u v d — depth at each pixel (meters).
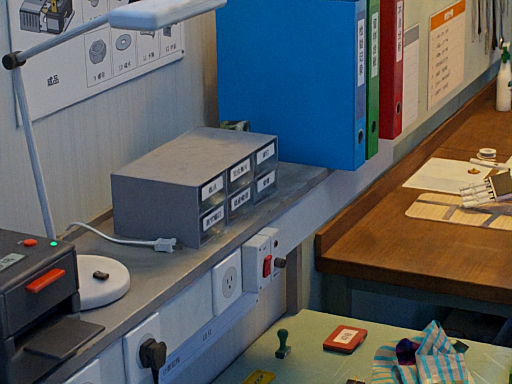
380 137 2.162
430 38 3.252
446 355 2.206
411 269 2.645
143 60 1.879
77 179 1.759
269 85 1.999
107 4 1.754
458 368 2.204
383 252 2.748
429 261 2.687
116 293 1.479
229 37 2.004
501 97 3.929
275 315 2.572
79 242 1.688
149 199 1.663
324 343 2.408
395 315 3.453
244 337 2.431
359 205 2.937
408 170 3.292
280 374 2.314
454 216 2.959
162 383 2.104
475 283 2.561
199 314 1.639
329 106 1.957
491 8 3.900
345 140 1.964
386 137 2.156
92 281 1.485
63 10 1.649
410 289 2.687
